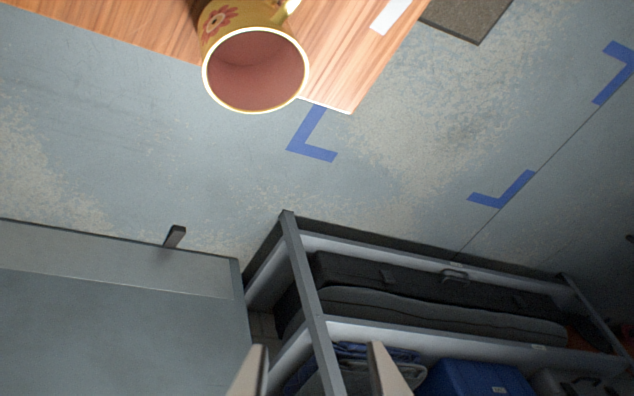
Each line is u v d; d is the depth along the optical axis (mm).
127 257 1847
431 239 2230
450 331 1996
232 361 1702
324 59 600
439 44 1638
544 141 1984
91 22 527
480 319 2052
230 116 1668
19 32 1389
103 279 1733
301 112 1706
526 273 2517
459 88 1758
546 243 2393
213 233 1980
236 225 1975
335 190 1952
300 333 1639
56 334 1519
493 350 1917
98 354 1526
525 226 2288
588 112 1930
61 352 1484
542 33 1680
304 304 1660
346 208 2022
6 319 1490
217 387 1607
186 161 1748
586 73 1814
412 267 2135
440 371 1862
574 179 2151
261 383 197
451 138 1892
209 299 1860
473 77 1740
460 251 2318
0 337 1443
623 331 2871
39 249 1717
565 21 1667
